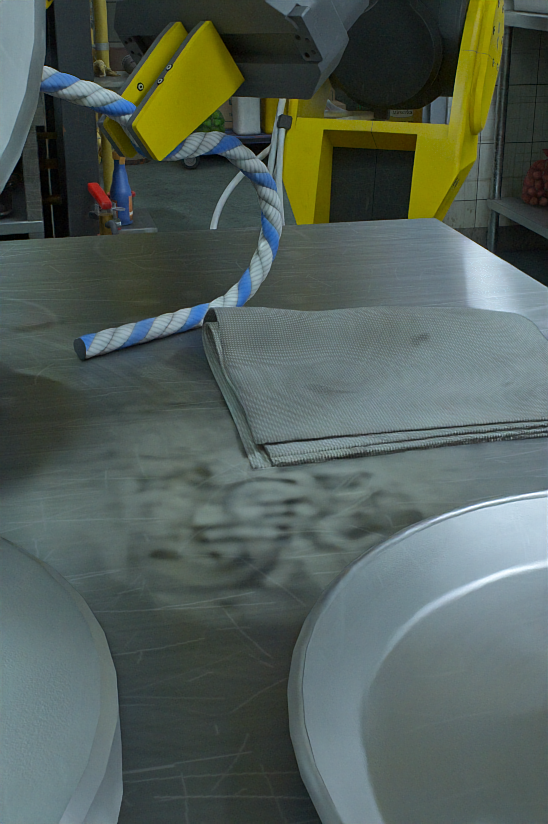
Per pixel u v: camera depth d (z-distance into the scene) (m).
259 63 0.473
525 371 0.447
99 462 0.384
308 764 0.212
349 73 0.959
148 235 0.693
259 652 0.279
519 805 0.226
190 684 0.267
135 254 0.650
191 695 0.263
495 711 0.255
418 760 0.239
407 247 0.663
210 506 0.353
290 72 0.465
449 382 0.439
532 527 0.317
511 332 0.480
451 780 0.233
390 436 0.390
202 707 0.259
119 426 0.413
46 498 0.359
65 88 0.435
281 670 0.272
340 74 0.962
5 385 0.453
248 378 0.436
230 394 0.438
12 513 0.349
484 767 0.237
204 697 0.262
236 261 0.634
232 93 0.483
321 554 0.325
